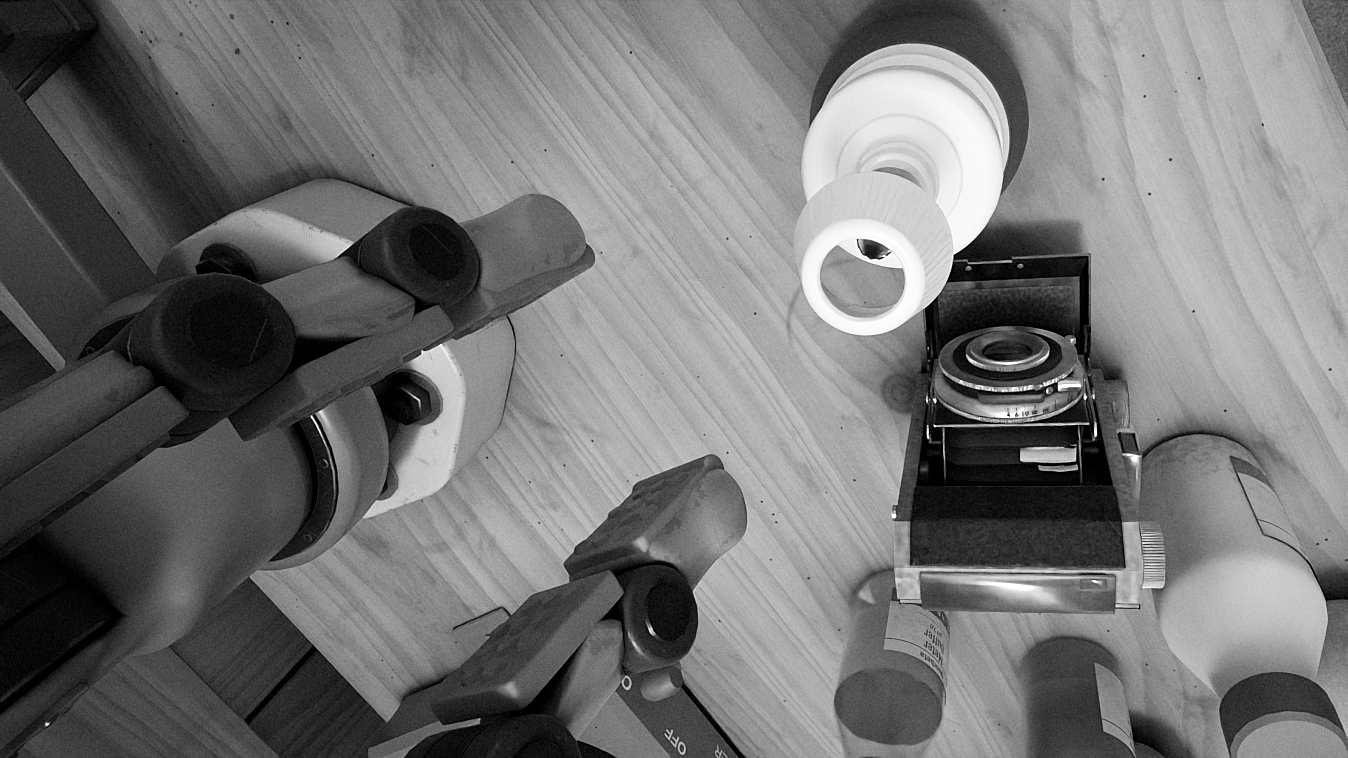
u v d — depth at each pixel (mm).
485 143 375
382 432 342
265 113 386
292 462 313
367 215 372
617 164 369
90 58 389
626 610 111
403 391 364
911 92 237
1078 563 266
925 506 286
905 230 174
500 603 481
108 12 379
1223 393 366
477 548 468
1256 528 314
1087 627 424
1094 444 350
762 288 381
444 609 490
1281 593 292
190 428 89
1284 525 323
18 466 70
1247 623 286
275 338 88
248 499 295
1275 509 330
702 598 456
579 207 380
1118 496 281
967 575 272
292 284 98
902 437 399
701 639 467
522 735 94
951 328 348
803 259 177
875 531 422
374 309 99
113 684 433
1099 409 330
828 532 426
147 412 78
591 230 383
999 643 437
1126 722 391
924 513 283
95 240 331
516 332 410
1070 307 337
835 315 180
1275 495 346
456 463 390
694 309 390
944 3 324
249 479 296
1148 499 357
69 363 327
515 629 109
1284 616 287
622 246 384
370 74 371
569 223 127
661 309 393
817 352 389
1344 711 337
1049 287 335
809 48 338
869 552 427
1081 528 270
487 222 118
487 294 113
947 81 237
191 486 282
